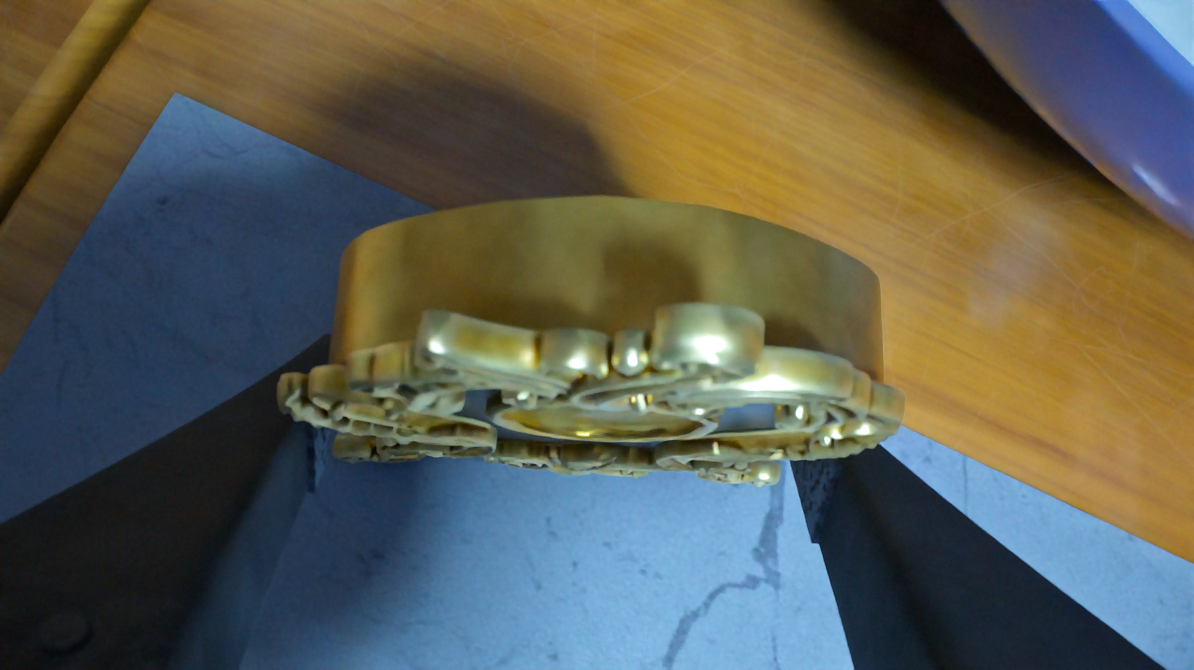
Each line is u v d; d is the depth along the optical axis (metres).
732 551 0.174
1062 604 0.097
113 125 0.182
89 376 0.168
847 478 0.121
